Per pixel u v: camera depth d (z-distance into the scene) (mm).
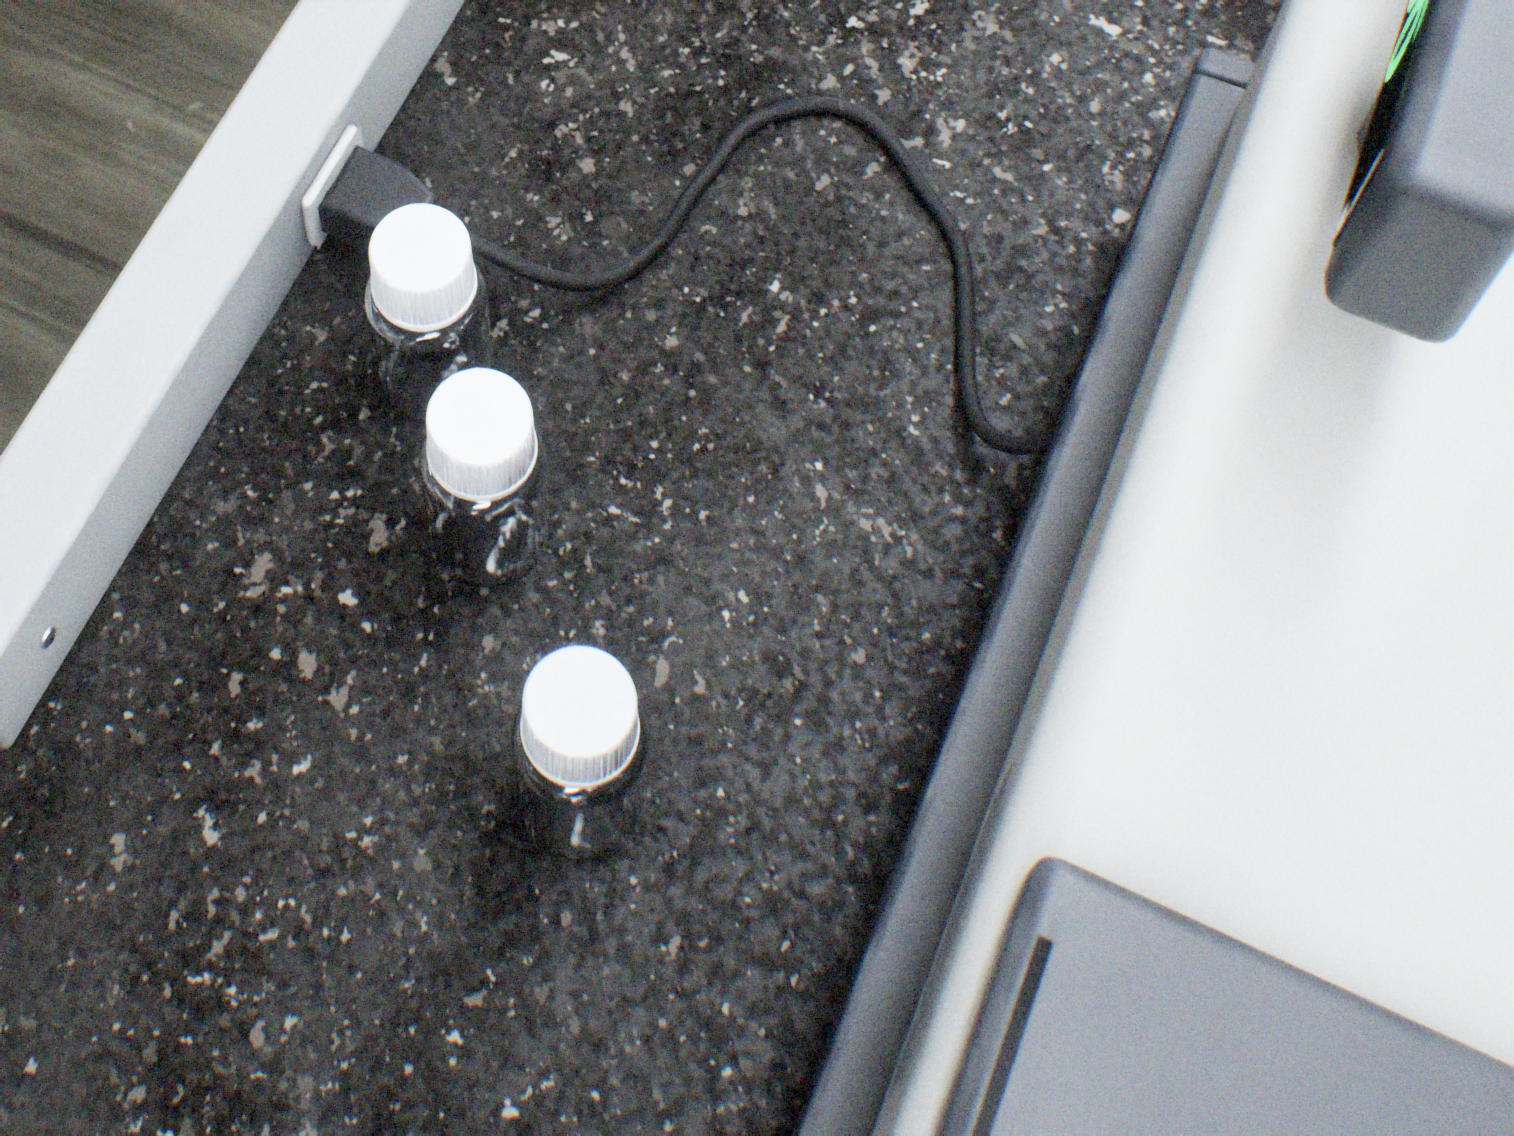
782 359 756
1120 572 504
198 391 729
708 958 655
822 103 804
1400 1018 436
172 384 706
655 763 685
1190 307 543
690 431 744
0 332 1797
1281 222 548
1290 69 574
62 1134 635
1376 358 528
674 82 817
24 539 677
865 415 744
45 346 1788
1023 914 449
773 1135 629
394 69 791
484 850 673
